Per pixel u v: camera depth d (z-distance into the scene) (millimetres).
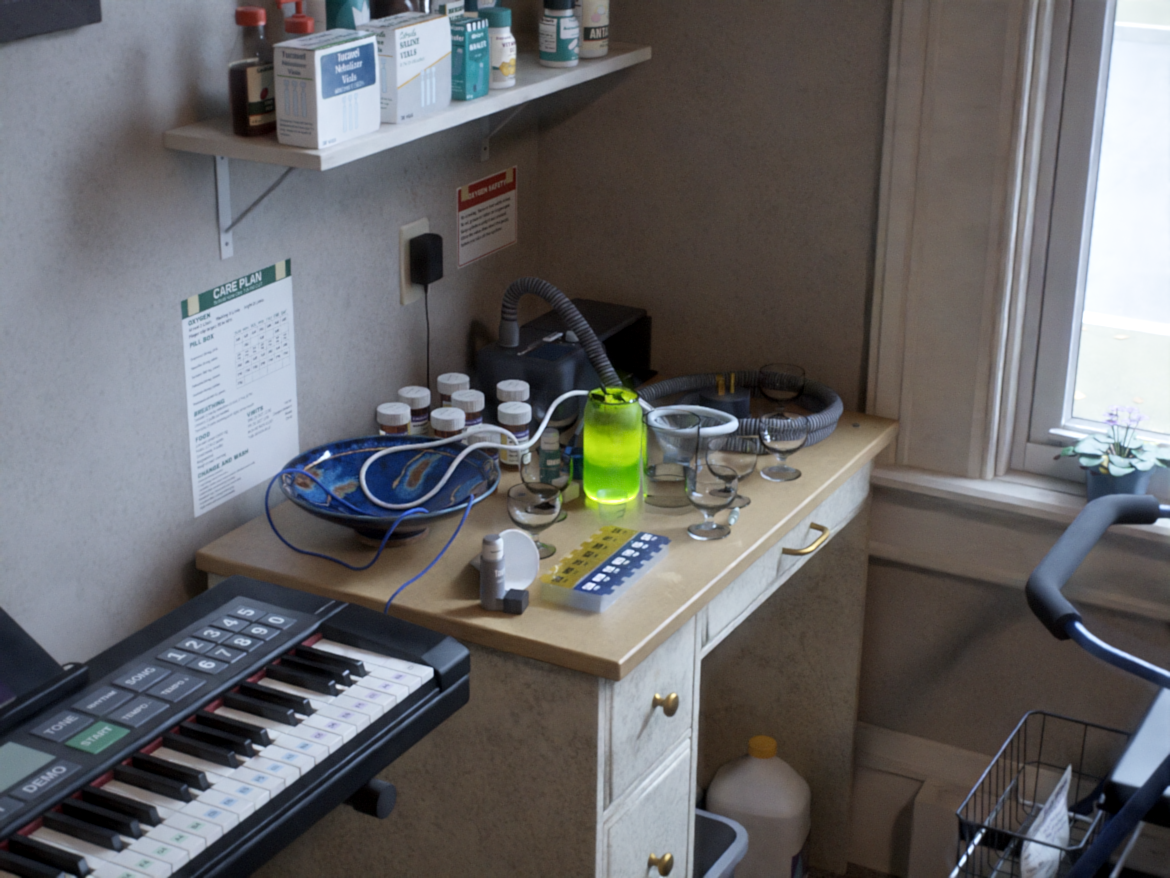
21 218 2101
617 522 2498
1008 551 2857
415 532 2423
